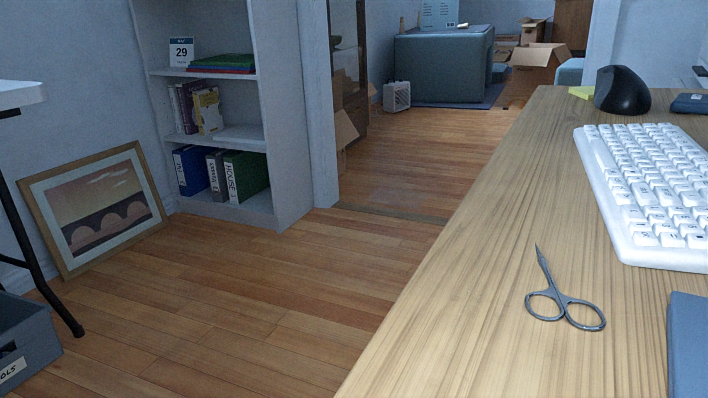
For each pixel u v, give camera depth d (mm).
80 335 1488
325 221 2136
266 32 1784
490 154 2847
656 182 476
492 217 471
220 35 2129
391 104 3837
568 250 408
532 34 5093
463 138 3164
